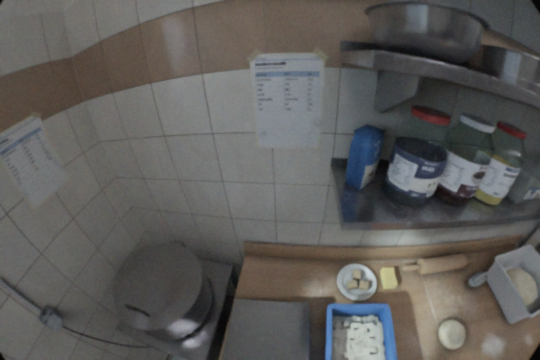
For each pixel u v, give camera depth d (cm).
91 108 65.2
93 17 43.4
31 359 26.9
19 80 33.5
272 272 89.4
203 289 75.0
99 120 68.2
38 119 44.0
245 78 54.1
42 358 31.3
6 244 31.9
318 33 44.2
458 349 43.6
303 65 49.7
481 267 69.4
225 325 111.4
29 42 32.6
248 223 89.2
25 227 40.0
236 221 89.6
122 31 47.2
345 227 45.2
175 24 46.0
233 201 82.6
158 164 77.2
